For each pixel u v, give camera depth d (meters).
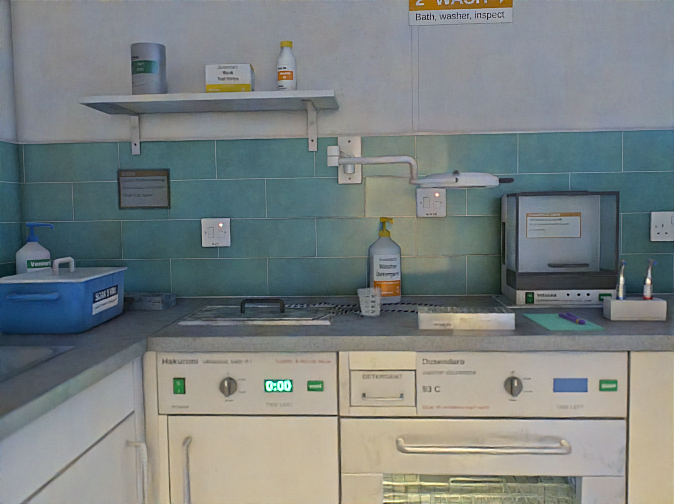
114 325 1.481
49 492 0.971
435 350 1.303
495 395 1.321
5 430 0.823
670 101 1.835
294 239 1.919
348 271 1.916
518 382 1.303
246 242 1.929
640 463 1.313
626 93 1.841
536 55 1.849
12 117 1.934
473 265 1.892
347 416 1.359
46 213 1.960
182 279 1.948
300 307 1.677
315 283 1.924
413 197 1.890
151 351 1.339
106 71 1.927
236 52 1.900
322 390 1.337
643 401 1.304
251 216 1.922
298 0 1.880
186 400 1.362
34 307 1.371
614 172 1.851
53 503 0.982
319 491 1.357
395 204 1.894
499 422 1.324
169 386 1.362
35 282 1.363
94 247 1.958
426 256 1.899
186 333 1.368
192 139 1.916
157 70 1.787
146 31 1.912
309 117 1.887
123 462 1.255
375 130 1.891
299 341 1.318
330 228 1.911
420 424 1.335
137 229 1.946
